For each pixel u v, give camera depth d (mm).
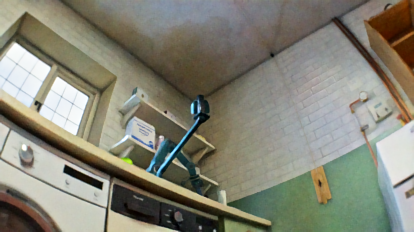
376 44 1340
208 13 1909
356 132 1361
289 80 1986
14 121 559
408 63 1188
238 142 2048
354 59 1598
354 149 1322
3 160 472
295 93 1879
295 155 1622
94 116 1812
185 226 928
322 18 1911
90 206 649
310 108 1714
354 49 1632
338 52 1740
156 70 2358
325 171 1404
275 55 2251
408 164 594
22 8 1253
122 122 1711
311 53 1946
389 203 787
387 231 912
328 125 1542
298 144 1647
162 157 1333
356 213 1117
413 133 620
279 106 1933
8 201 408
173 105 2366
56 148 669
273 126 1880
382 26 1314
